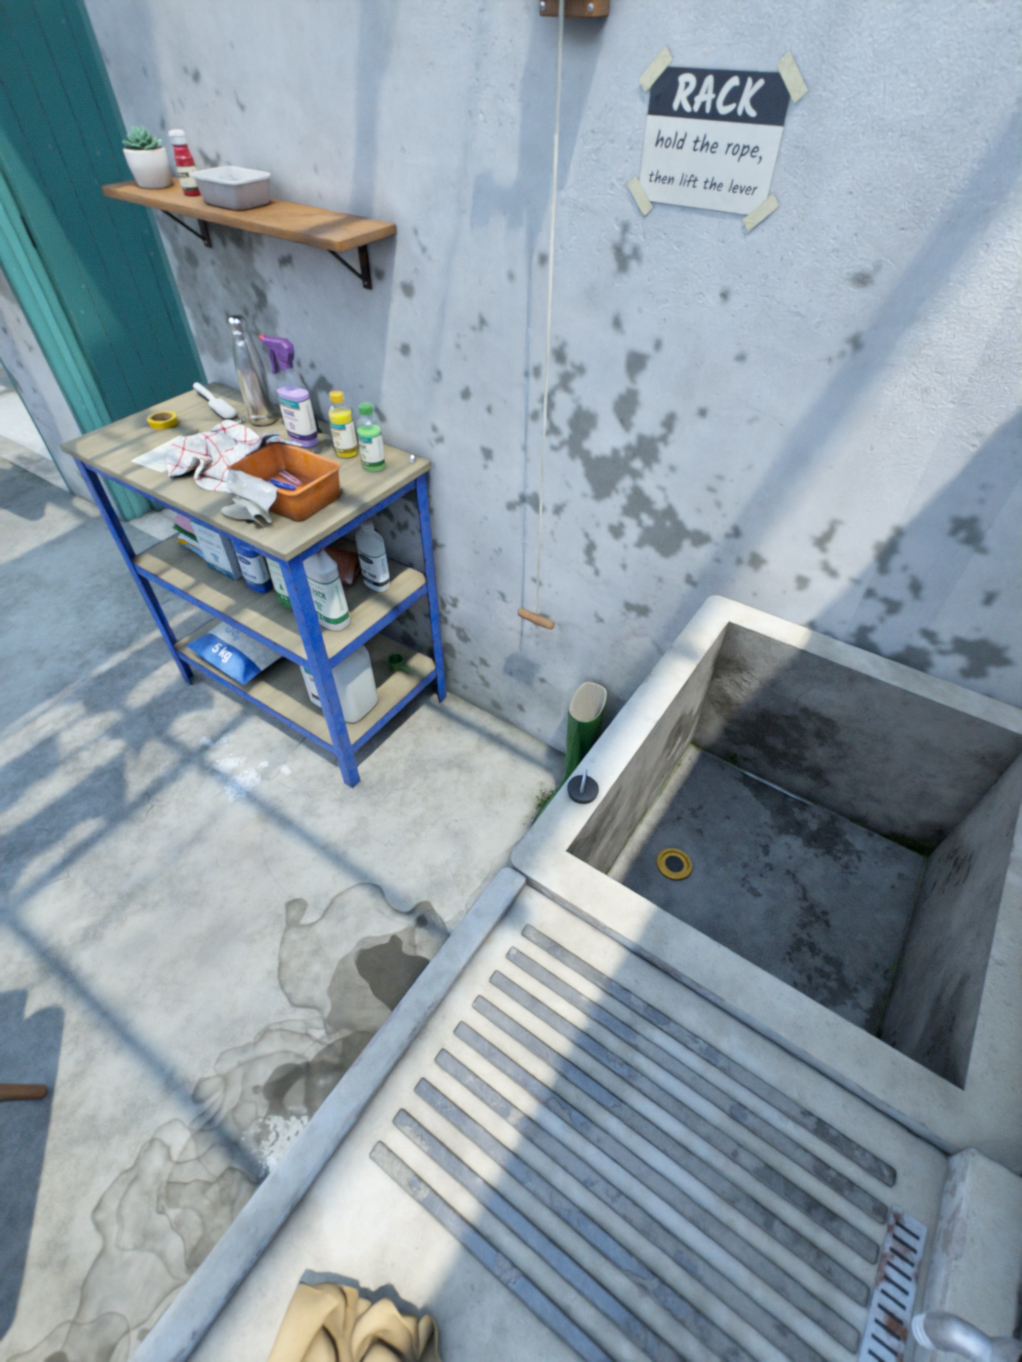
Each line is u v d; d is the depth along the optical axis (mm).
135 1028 1560
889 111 854
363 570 1842
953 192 864
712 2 889
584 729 1751
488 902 900
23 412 3718
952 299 924
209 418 1813
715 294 1085
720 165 981
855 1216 694
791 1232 679
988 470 1017
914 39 808
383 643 2218
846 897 1312
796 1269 666
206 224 1637
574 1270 659
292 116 1333
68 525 2970
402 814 1952
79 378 2593
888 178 890
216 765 2073
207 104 1432
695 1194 705
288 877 1816
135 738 2146
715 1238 676
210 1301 635
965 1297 617
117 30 1454
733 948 1242
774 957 1231
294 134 1354
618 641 1674
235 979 1633
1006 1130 729
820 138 905
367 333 1548
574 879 923
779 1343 627
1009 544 1059
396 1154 727
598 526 1496
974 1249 639
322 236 1268
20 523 2978
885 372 1017
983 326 923
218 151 1487
